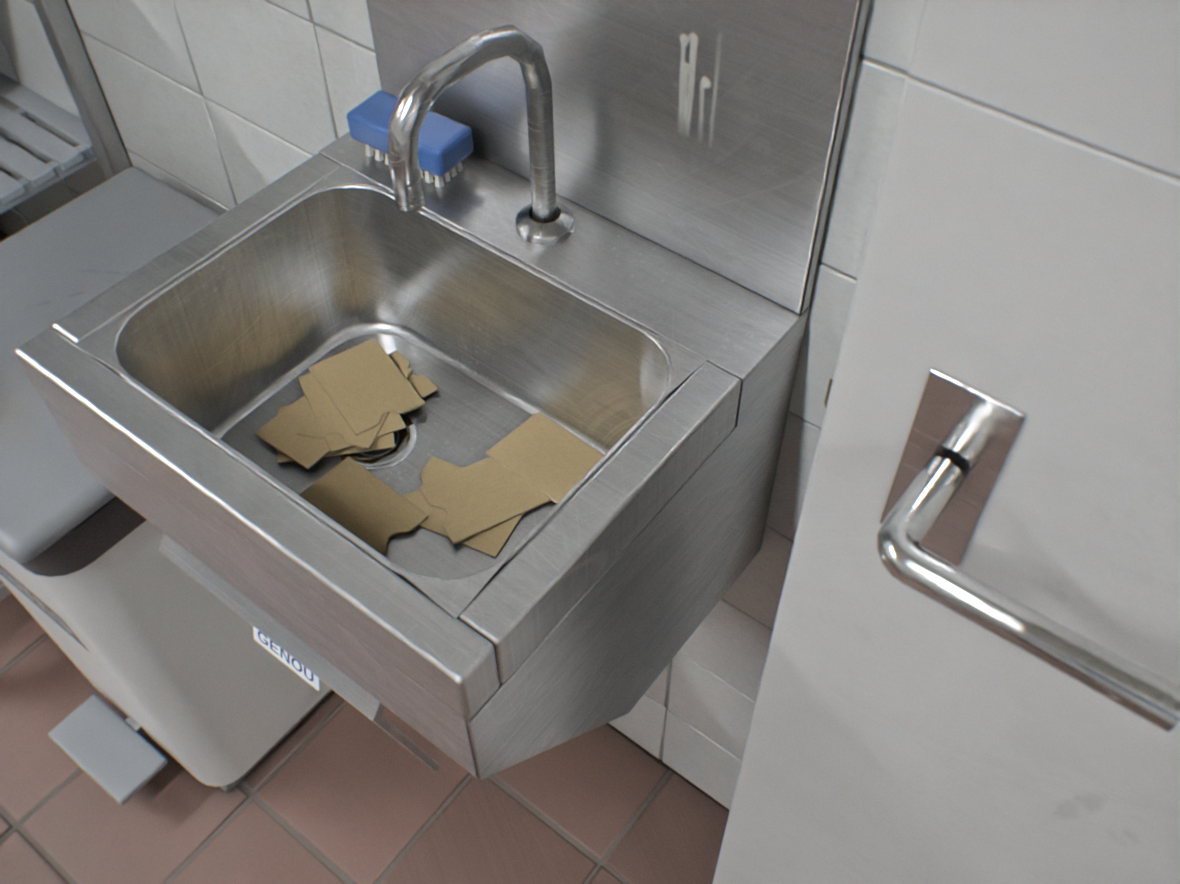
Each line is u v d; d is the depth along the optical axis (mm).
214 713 1303
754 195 722
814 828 816
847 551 578
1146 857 582
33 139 1322
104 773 1399
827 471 547
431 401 895
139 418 704
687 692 1292
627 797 1448
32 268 1133
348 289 918
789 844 863
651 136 747
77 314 763
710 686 1245
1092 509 455
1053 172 372
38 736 1499
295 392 900
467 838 1414
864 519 552
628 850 1404
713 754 1356
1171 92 333
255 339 867
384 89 902
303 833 1416
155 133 1247
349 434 860
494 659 611
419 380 904
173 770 1469
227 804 1440
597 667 771
